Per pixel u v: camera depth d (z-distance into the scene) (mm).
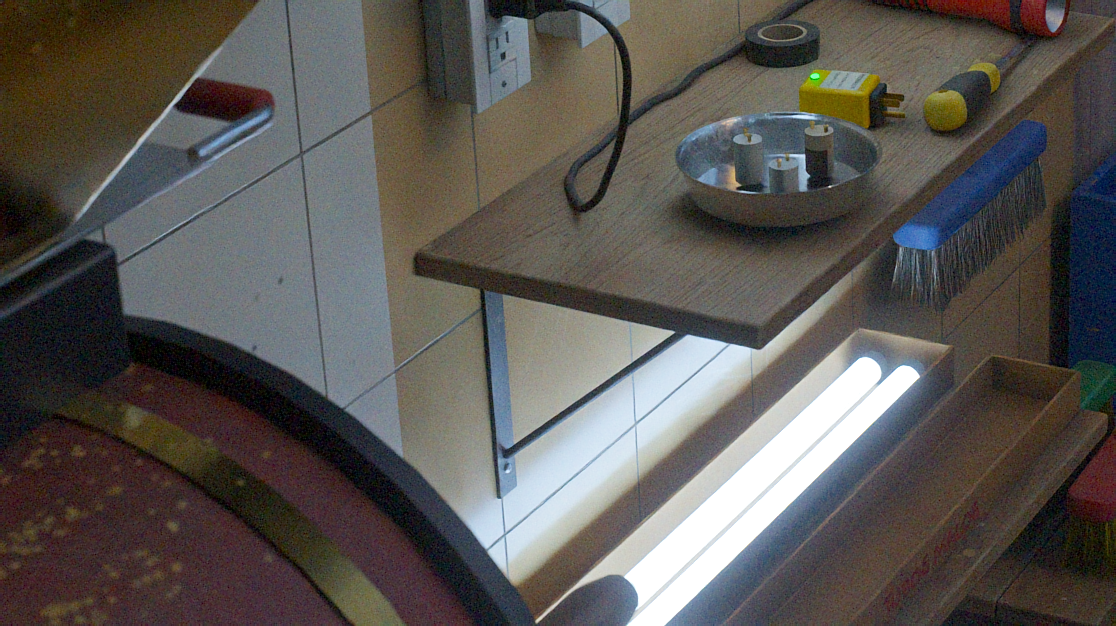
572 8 1944
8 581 1045
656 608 2202
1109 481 2761
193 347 1185
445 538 1144
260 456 1144
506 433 2155
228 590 1081
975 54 2316
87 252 1162
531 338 2174
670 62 2300
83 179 1123
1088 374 2974
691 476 2376
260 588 1088
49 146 1064
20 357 1125
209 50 1133
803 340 2599
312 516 1128
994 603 2756
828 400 2511
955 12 2381
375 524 1141
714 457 2404
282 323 1888
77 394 1160
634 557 2302
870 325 2725
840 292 2653
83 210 1152
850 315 2681
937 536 2275
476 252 2007
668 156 2151
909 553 2308
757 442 2469
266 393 1169
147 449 1128
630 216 2051
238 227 1830
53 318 1140
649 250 1995
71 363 1154
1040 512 2859
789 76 2291
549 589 2258
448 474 2099
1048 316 3147
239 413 1163
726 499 2359
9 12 992
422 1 1974
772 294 1919
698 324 1902
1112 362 3114
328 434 1158
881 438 2461
